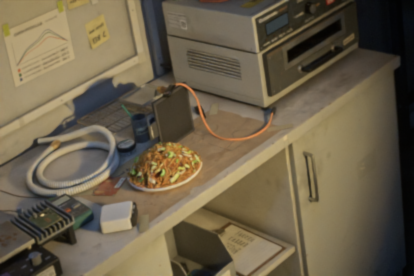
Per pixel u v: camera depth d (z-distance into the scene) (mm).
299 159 2272
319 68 2442
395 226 2683
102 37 2509
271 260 2340
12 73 2318
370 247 2603
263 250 2380
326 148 2347
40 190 2126
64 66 2437
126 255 1871
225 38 2318
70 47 2437
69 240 1909
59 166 2261
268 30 2255
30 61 2351
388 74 2494
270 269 2323
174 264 2188
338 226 2459
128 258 1908
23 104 2363
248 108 2355
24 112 2371
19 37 2311
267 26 2250
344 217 2472
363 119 2446
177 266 2185
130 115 2258
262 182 2378
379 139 2524
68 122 2484
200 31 2385
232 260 2261
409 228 3132
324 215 2400
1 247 1821
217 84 2421
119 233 1916
